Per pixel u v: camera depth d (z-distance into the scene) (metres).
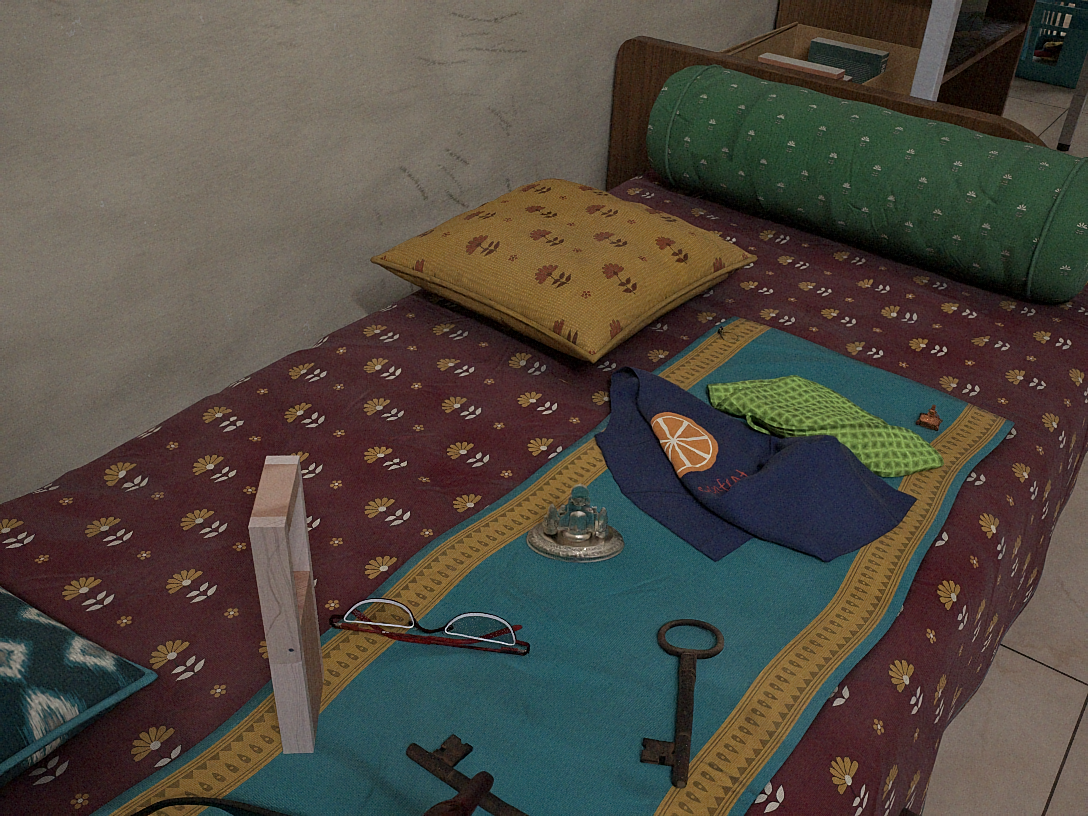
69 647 0.603
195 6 0.969
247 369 1.194
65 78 0.892
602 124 1.627
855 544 0.804
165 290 1.059
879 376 1.018
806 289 1.183
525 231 1.053
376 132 1.225
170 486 0.842
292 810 0.593
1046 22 3.898
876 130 1.196
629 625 0.726
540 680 0.681
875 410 0.968
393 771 0.618
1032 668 1.279
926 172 1.153
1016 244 1.109
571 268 1.003
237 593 0.740
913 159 1.164
